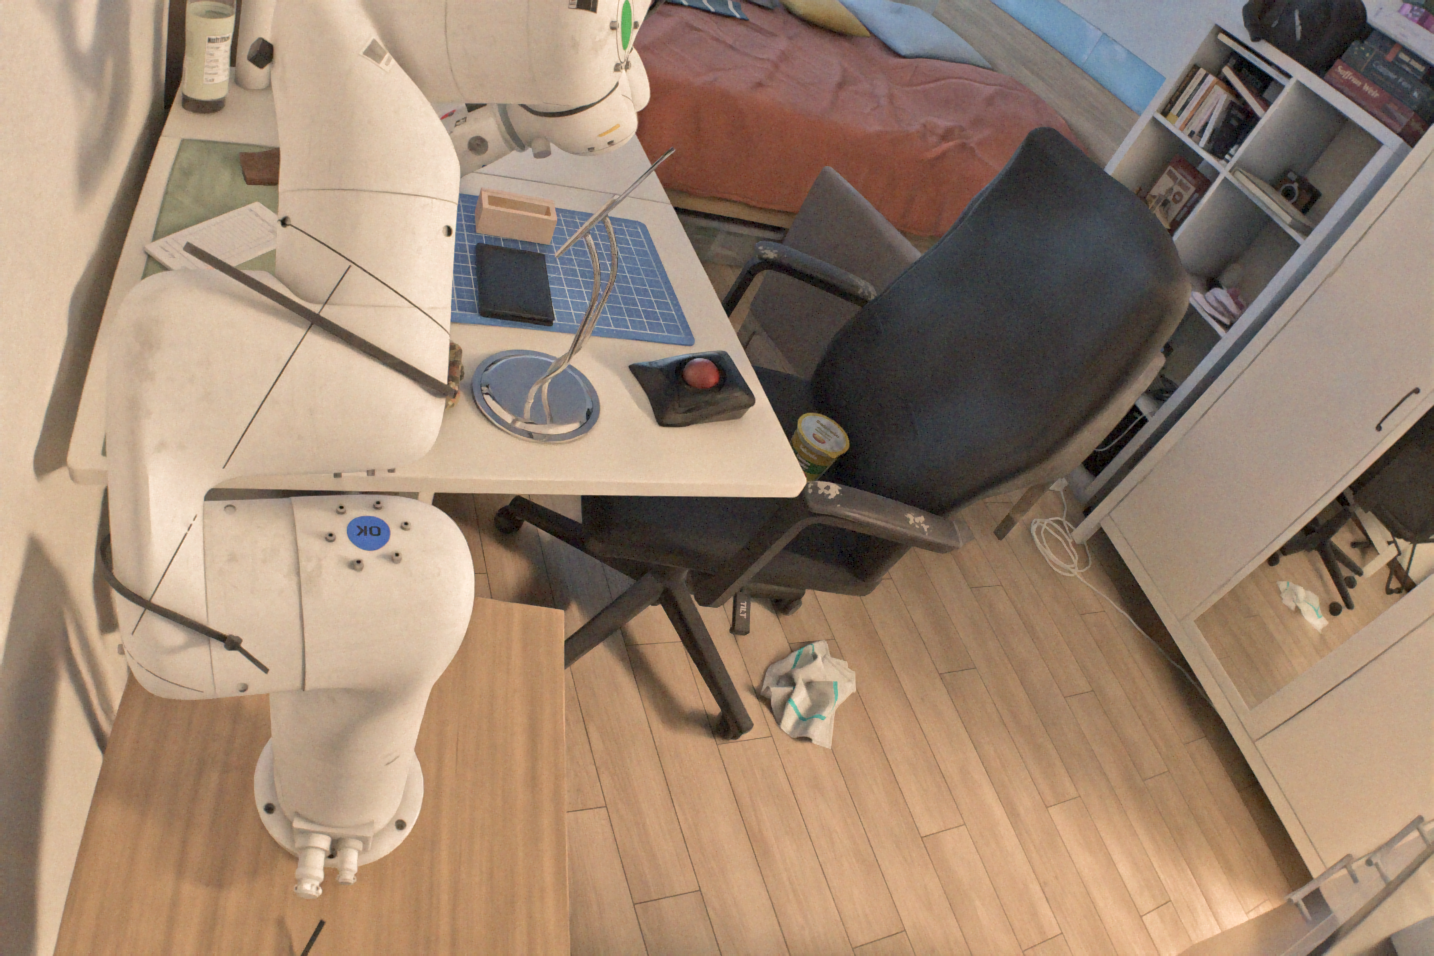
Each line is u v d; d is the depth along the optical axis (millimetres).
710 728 1618
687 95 2268
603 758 1489
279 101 344
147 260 863
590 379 1019
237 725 585
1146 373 1897
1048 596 2309
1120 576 2523
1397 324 1681
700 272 1287
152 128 1130
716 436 1036
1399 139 1762
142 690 569
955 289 1350
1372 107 1829
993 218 1336
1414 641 1626
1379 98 1809
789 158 2489
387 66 346
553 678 726
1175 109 2394
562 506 1861
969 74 3162
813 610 1935
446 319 388
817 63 2919
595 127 671
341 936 516
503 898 580
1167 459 2264
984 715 1908
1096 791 1870
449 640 402
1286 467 1942
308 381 338
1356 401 1777
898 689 1866
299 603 355
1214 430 2131
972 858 1621
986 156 2843
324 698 426
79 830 770
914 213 2794
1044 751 1899
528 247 1154
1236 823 1967
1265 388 1996
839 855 1524
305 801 502
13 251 568
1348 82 1886
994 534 2407
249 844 531
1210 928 1697
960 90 3036
